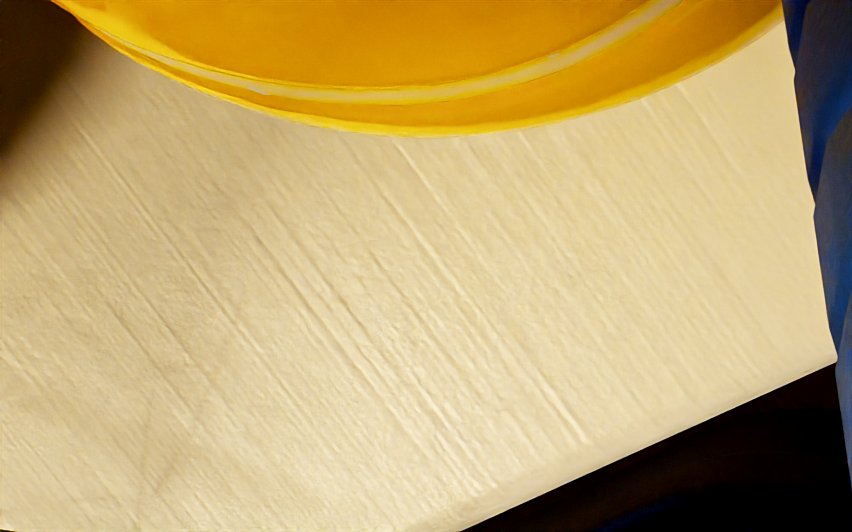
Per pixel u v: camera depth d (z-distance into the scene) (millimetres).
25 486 224
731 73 181
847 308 66
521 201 192
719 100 182
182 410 214
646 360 197
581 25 120
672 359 196
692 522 1019
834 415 1057
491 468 207
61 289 210
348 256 200
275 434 212
